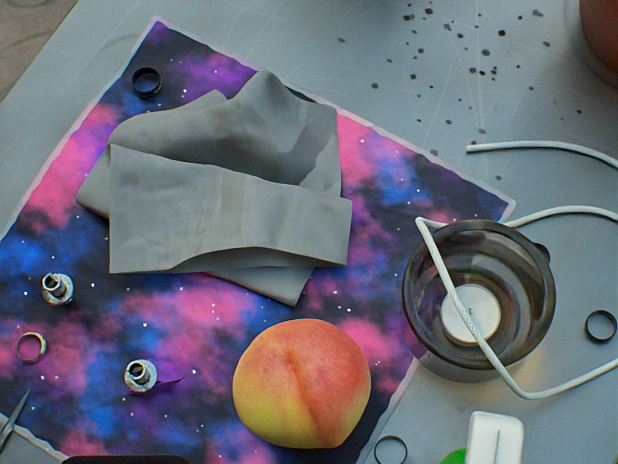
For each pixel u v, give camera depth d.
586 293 0.788
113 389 0.759
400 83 0.846
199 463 0.742
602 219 0.808
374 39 0.859
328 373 0.688
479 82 0.846
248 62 0.849
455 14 0.867
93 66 0.850
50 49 0.855
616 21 0.767
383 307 0.782
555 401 0.760
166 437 0.748
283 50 0.855
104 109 0.835
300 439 0.698
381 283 0.788
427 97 0.842
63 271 0.789
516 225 0.800
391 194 0.811
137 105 0.836
